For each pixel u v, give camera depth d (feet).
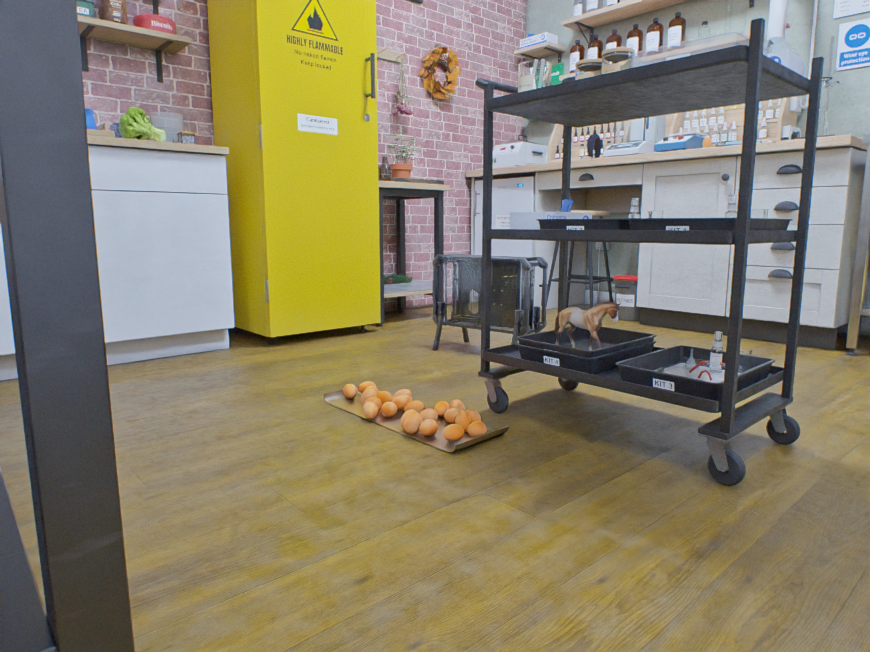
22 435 4.877
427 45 11.853
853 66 9.095
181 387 6.353
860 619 2.585
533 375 6.878
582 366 4.778
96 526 1.371
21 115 1.186
